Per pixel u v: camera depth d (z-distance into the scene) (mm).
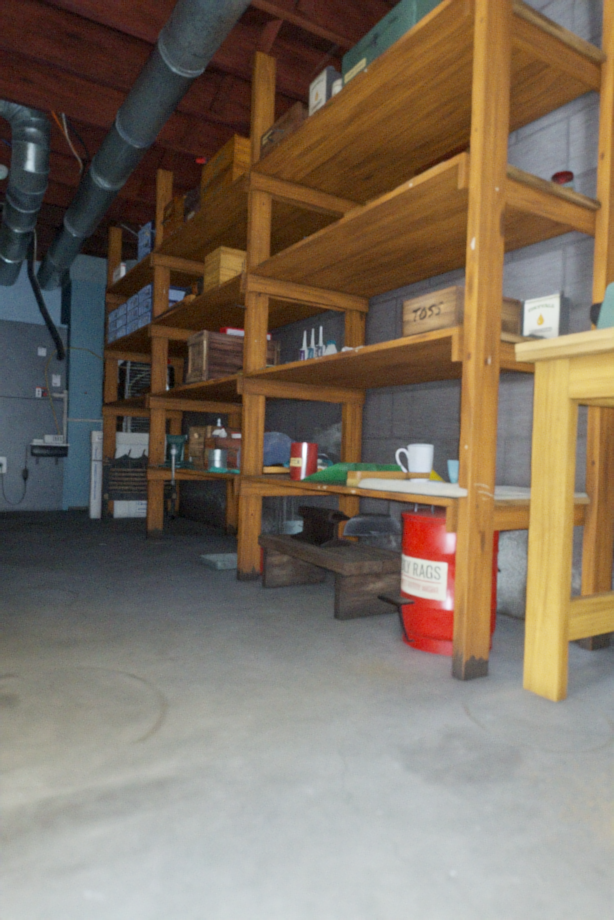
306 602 2174
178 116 3297
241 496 2498
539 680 1382
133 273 3942
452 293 1511
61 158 3752
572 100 1913
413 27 1623
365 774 1016
